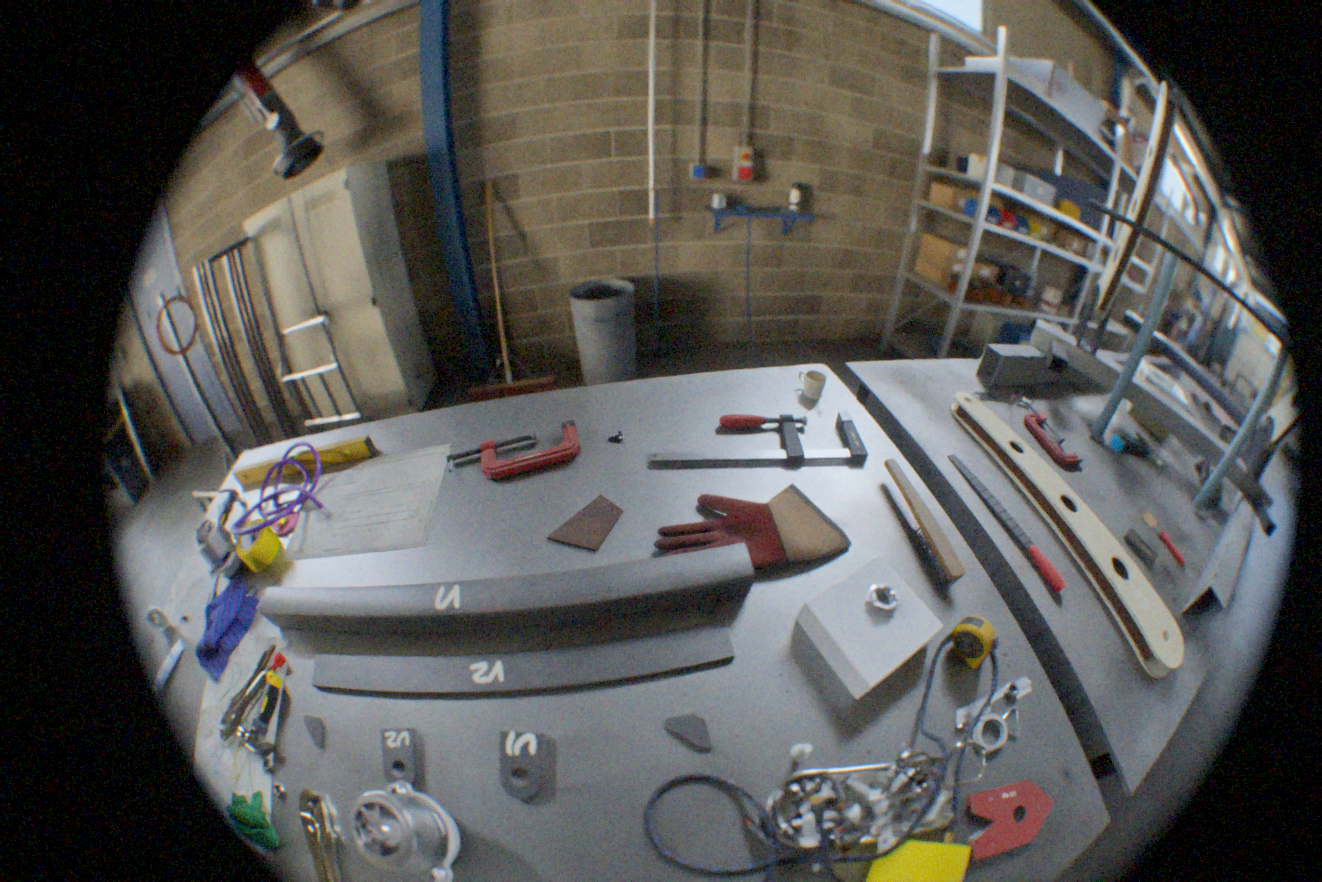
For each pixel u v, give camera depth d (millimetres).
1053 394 1130
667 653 516
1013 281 2649
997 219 1927
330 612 439
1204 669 319
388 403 2174
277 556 548
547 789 368
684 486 767
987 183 1708
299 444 718
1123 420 1051
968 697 448
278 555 550
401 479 748
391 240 1848
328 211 1316
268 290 1393
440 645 495
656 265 2298
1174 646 363
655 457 804
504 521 686
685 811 362
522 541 656
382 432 869
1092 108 1305
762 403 978
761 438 879
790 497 729
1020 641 502
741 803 371
